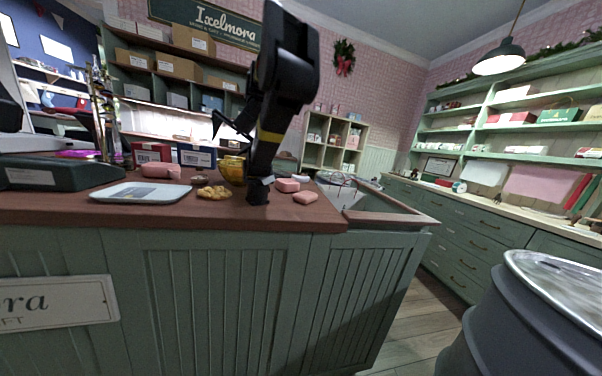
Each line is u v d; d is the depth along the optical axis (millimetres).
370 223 481
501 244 1075
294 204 480
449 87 1834
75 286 315
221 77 1850
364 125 2130
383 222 452
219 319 447
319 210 469
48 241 289
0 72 1490
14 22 2038
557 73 1256
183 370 476
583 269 543
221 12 1670
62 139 574
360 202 841
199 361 480
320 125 2285
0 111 333
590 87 1011
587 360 295
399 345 939
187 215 322
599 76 1098
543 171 1178
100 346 380
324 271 483
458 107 1865
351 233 453
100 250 314
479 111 1690
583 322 303
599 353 287
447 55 2113
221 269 398
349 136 2213
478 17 1554
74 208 280
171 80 1697
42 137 525
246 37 1780
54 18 2381
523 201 1370
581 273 536
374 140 2575
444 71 2177
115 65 1498
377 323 645
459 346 569
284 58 202
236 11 1711
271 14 198
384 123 2522
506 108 1506
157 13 1566
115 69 1501
